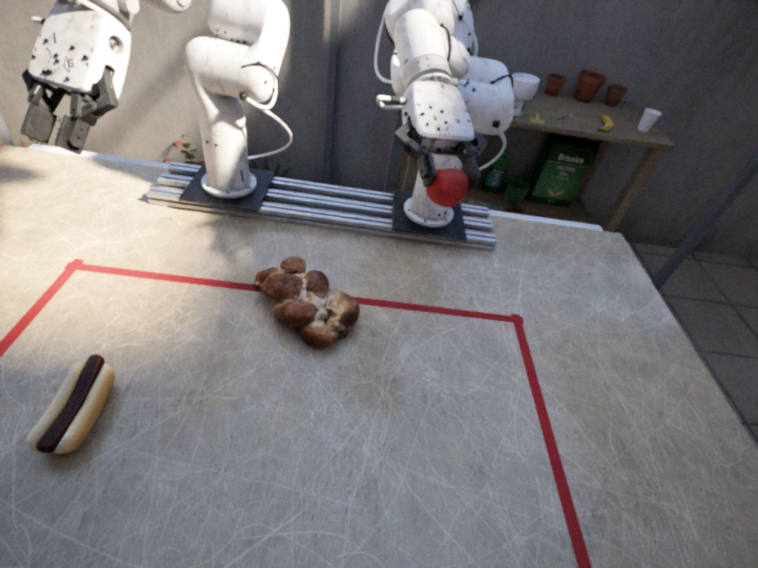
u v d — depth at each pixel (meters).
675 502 0.653
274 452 0.622
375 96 2.257
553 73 2.106
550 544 0.585
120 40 0.539
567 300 0.958
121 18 0.549
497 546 0.573
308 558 0.533
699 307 2.428
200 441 0.619
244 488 0.581
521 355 0.822
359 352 0.773
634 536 0.608
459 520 0.590
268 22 0.806
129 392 0.658
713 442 0.740
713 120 2.271
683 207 2.633
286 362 0.736
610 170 2.486
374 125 2.363
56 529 0.520
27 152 1.079
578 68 2.124
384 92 2.241
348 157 2.500
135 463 0.585
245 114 2.354
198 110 0.886
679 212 2.658
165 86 2.271
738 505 0.664
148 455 0.595
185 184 1.028
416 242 1.035
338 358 0.757
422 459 0.645
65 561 0.499
